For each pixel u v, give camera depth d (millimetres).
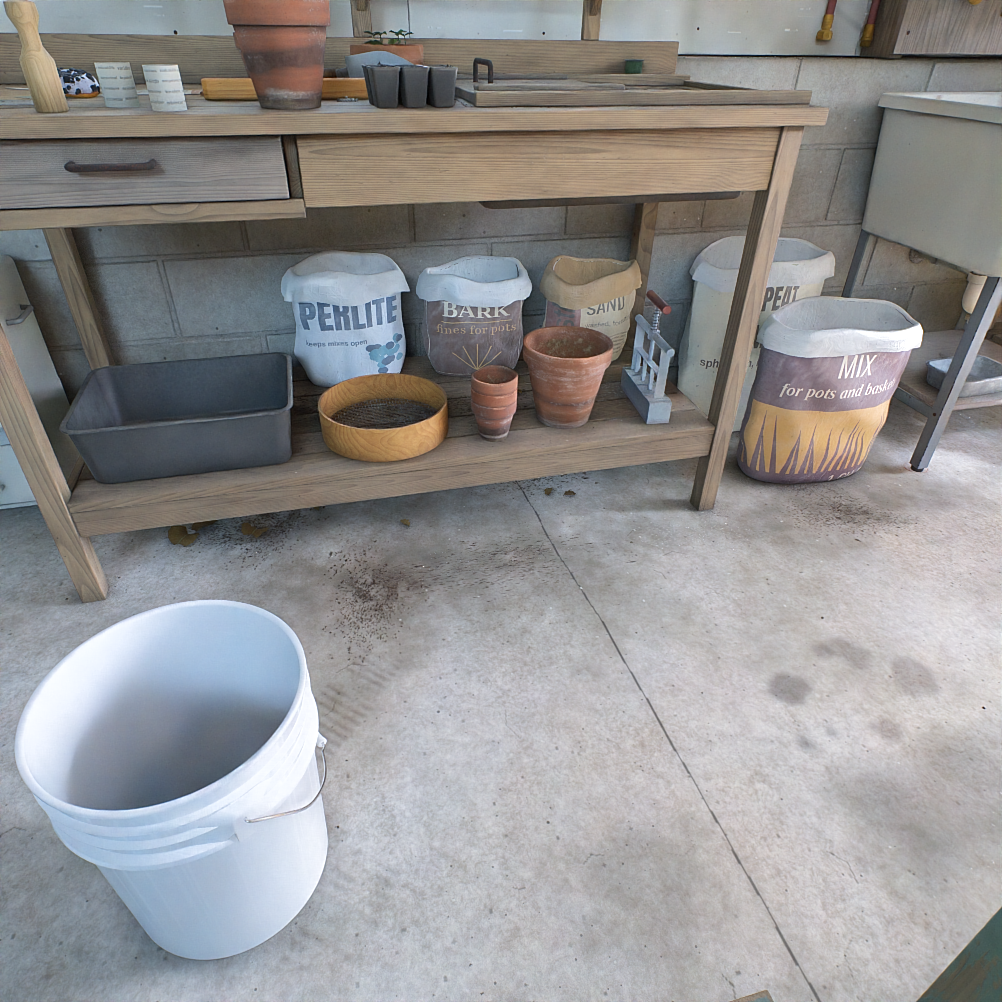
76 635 1343
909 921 933
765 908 944
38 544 1574
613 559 1559
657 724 1191
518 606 1428
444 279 1622
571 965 883
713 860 997
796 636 1369
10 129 935
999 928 373
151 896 770
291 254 1702
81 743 844
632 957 892
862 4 1806
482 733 1171
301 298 1555
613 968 881
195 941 843
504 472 1506
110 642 858
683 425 1584
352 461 1433
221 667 956
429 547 1585
